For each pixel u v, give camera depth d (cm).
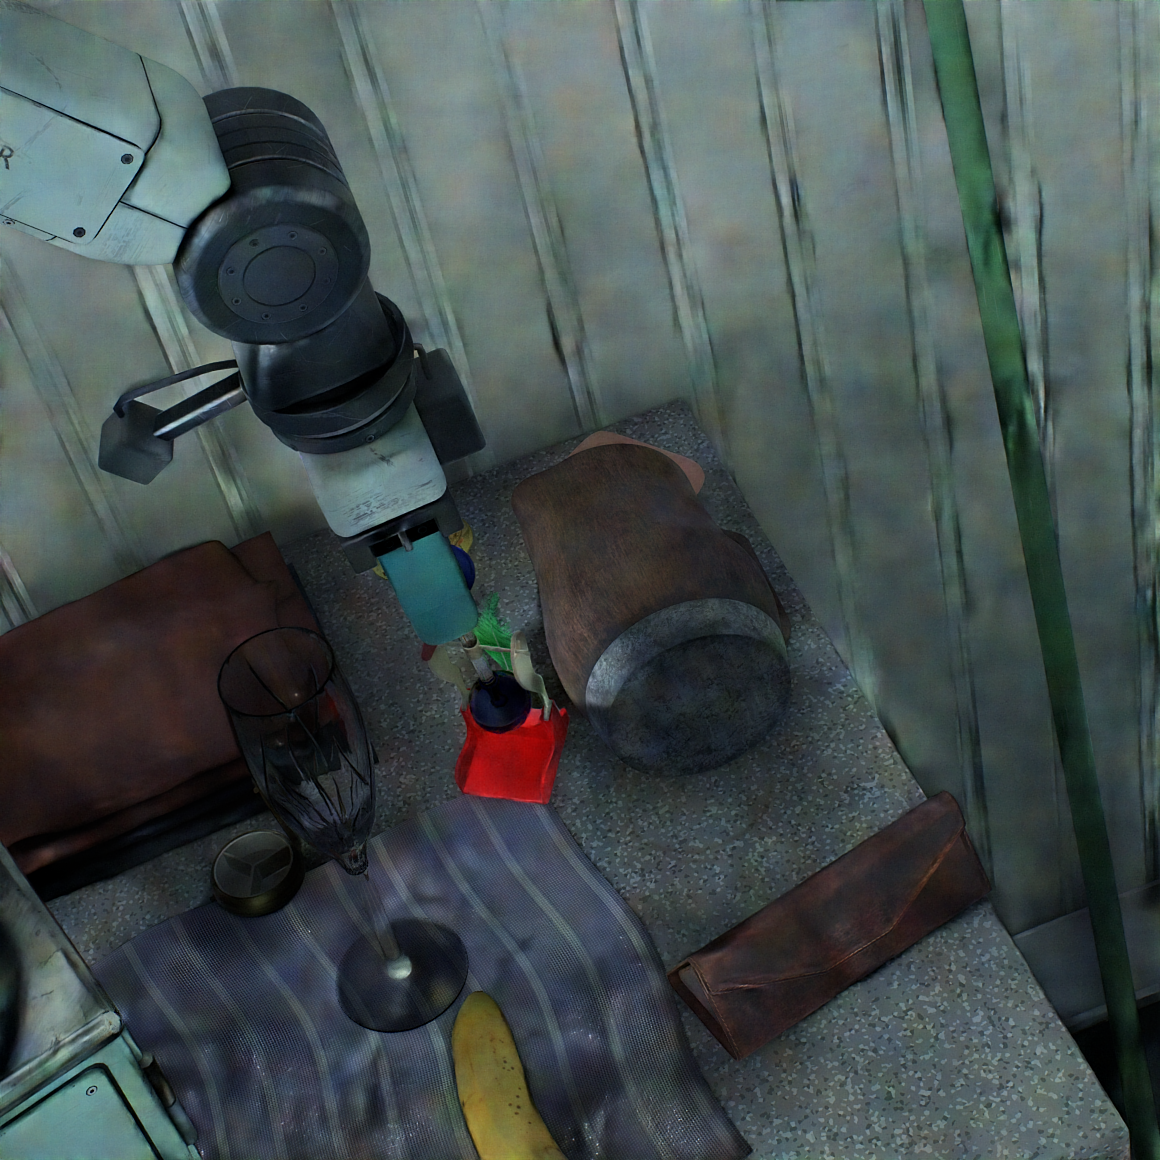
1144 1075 178.7
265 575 141.9
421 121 133.1
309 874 128.3
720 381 152.3
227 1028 121.7
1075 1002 210.9
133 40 124.6
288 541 150.3
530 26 131.2
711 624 119.4
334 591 145.4
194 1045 121.3
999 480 166.1
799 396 155.2
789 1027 114.0
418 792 131.2
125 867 131.4
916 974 114.7
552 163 137.5
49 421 138.8
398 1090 116.4
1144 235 155.0
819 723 128.2
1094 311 158.2
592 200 140.1
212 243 78.0
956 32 134.2
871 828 122.0
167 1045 121.7
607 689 120.6
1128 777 193.4
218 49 126.4
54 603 147.9
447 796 130.4
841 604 169.5
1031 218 151.2
